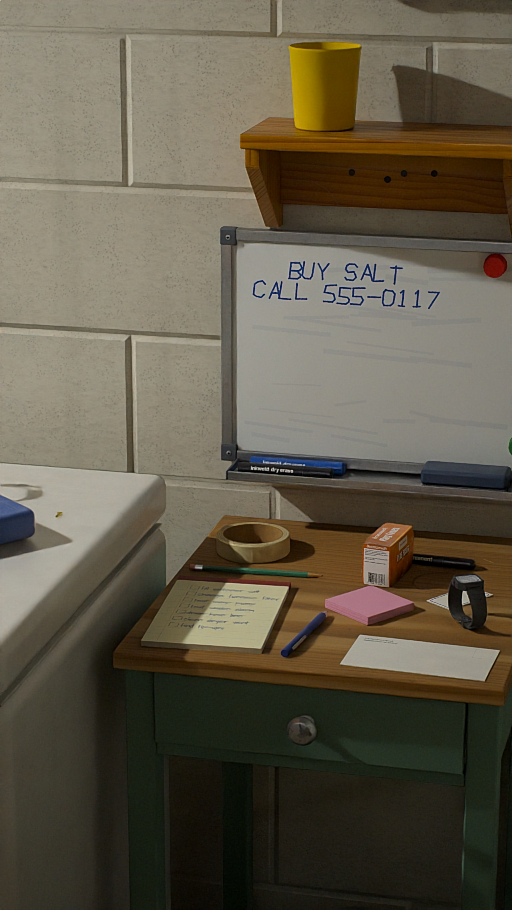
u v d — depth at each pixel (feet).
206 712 7.970
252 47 8.852
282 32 8.803
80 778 8.063
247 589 8.504
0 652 7.144
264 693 7.889
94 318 9.371
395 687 7.711
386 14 8.677
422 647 7.973
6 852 7.368
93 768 8.217
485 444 9.061
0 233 9.362
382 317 9.009
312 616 8.286
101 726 8.281
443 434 9.093
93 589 8.066
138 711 8.068
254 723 7.935
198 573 8.744
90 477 8.904
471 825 7.870
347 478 9.149
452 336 8.959
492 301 8.874
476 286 8.872
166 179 9.106
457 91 8.699
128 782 8.169
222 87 8.932
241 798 9.689
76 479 8.878
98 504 8.565
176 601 8.376
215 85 8.936
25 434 9.613
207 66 8.921
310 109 8.491
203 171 9.057
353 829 9.789
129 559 8.593
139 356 9.372
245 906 9.848
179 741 8.033
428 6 8.627
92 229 9.253
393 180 8.806
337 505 9.350
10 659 7.198
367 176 8.827
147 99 9.024
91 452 9.560
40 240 9.326
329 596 8.493
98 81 9.056
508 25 8.572
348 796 9.747
